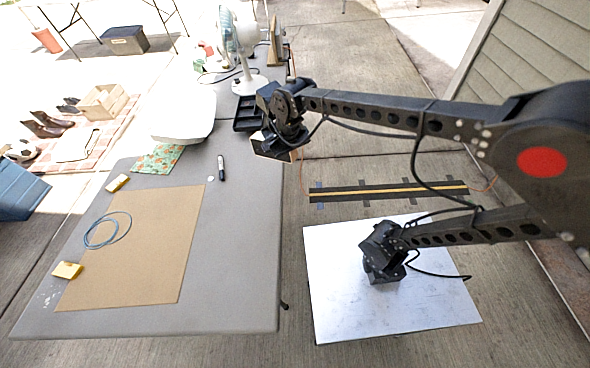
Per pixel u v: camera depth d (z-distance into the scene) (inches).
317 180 70.38
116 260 28.62
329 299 24.32
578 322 45.26
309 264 26.64
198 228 30.55
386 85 98.42
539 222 9.51
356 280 25.26
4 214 65.17
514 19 54.59
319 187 68.70
